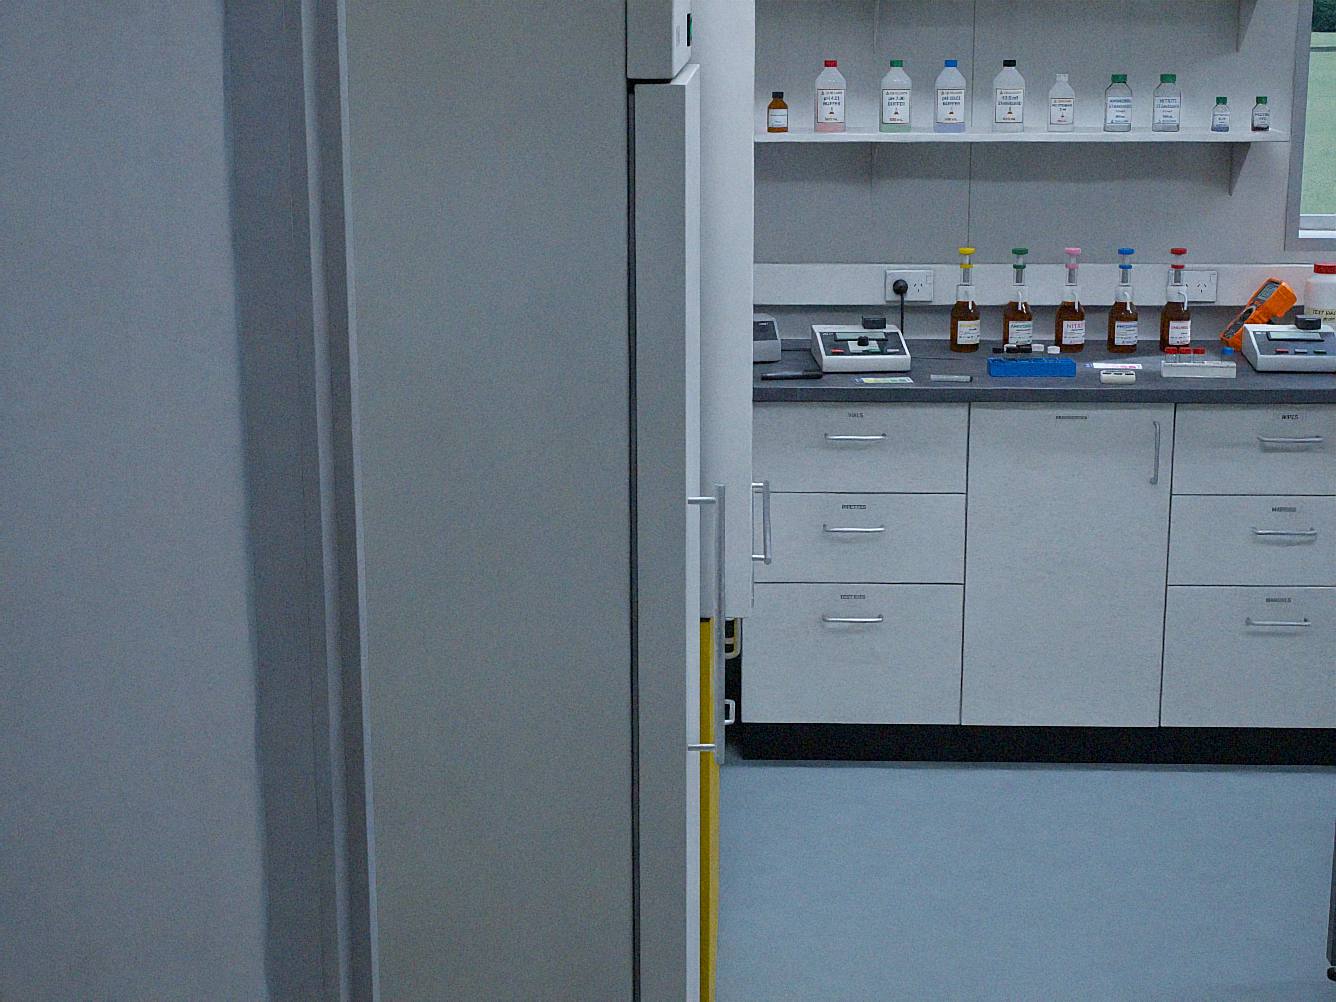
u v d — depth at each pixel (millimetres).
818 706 5064
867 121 5401
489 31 2344
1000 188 5425
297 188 1296
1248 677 5008
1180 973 4050
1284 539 4932
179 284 1313
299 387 1323
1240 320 5334
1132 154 5394
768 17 5355
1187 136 5144
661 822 2538
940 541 4965
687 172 2411
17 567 1357
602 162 2370
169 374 1326
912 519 4956
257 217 1298
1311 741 5109
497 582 2480
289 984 1409
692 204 2616
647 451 2441
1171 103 5166
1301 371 5004
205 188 1300
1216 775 5060
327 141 1334
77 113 1293
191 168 1298
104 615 1362
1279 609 4969
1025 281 5424
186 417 1332
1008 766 5123
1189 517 4930
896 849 4634
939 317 5503
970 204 5437
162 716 1375
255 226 1300
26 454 1341
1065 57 5348
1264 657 4996
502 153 2372
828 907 4344
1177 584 4966
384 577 2484
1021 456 4914
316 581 1349
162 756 1381
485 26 2343
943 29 5345
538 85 2354
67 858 1399
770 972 4060
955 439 4911
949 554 4971
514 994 2593
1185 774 5067
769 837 4702
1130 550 4952
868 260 5478
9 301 1320
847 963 4096
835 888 4435
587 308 2406
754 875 4502
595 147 2367
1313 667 4996
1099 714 5041
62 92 1290
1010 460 4917
